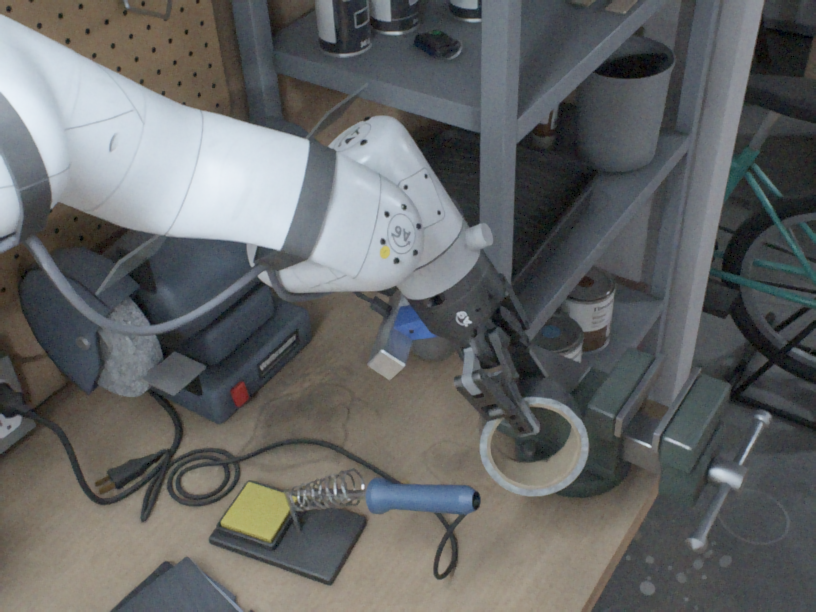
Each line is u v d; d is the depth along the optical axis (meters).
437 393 1.153
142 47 1.085
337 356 1.206
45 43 0.570
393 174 0.742
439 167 1.589
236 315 1.122
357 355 1.206
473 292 0.799
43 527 1.030
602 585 0.983
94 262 0.964
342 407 1.141
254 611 0.938
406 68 1.207
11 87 0.498
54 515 1.040
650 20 1.709
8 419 1.066
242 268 1.078
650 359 0.999
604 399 0.958
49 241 1.064
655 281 1.936
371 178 0.665
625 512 1.016
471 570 0.969
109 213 0.615
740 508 2.136
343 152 0.747
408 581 0.962
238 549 0.988
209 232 0.625
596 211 1.557
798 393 2.386
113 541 1.012
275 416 1.134
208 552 0.997
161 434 1.120
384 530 1.008
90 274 0.951
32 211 0.516
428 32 1.253
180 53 1.135
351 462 1.078
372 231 0.659
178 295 1.018
